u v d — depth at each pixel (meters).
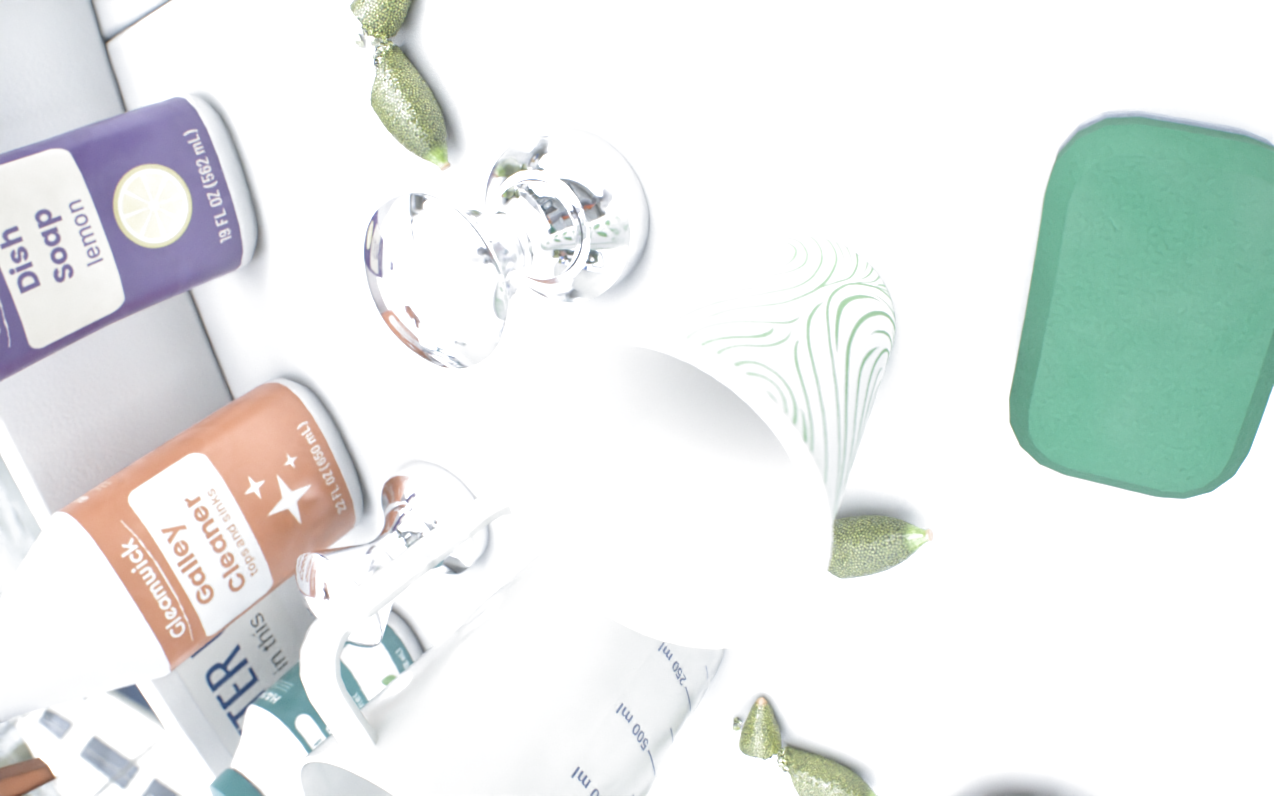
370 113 0.296
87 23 0.341
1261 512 0.210
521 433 0.191
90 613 0.298
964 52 0.192
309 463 0.389
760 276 0.197
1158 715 0.261
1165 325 0.173
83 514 0.306
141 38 0.338
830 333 0.187
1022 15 0.180
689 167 0.247
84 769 4.828
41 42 0.323
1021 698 0.287
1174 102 0.173
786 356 0.167
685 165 0.248
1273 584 0.217
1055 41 0.180
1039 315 0.190
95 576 0.300
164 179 0.311
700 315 0.168
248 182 0.351
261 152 0.336
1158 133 0.157
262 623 0.475
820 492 0.151
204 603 0.342
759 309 0.178
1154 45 0.168
